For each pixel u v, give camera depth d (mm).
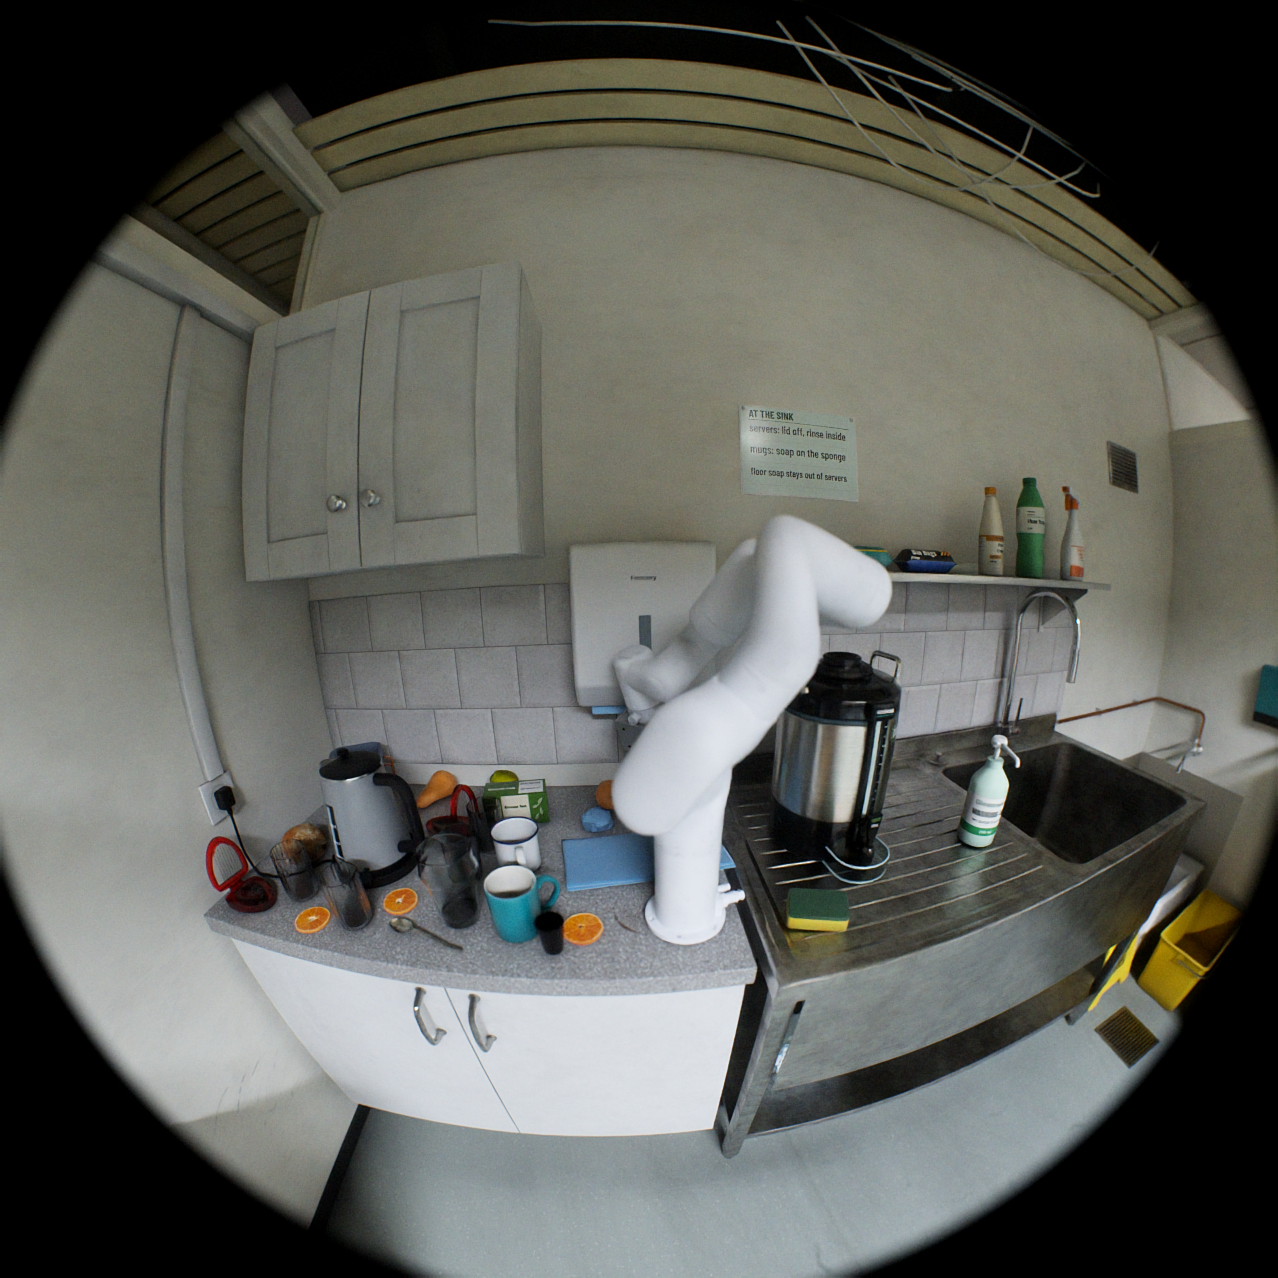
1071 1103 451
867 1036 511
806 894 594
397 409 642
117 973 271
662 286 833
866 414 906
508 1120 631
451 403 646
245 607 712
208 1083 327
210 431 559
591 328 851
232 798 604
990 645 1025
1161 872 525
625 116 619
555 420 892
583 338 855
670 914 561
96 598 361
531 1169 620
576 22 314
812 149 677
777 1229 431
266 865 637
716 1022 556
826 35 344
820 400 898
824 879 665
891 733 665
